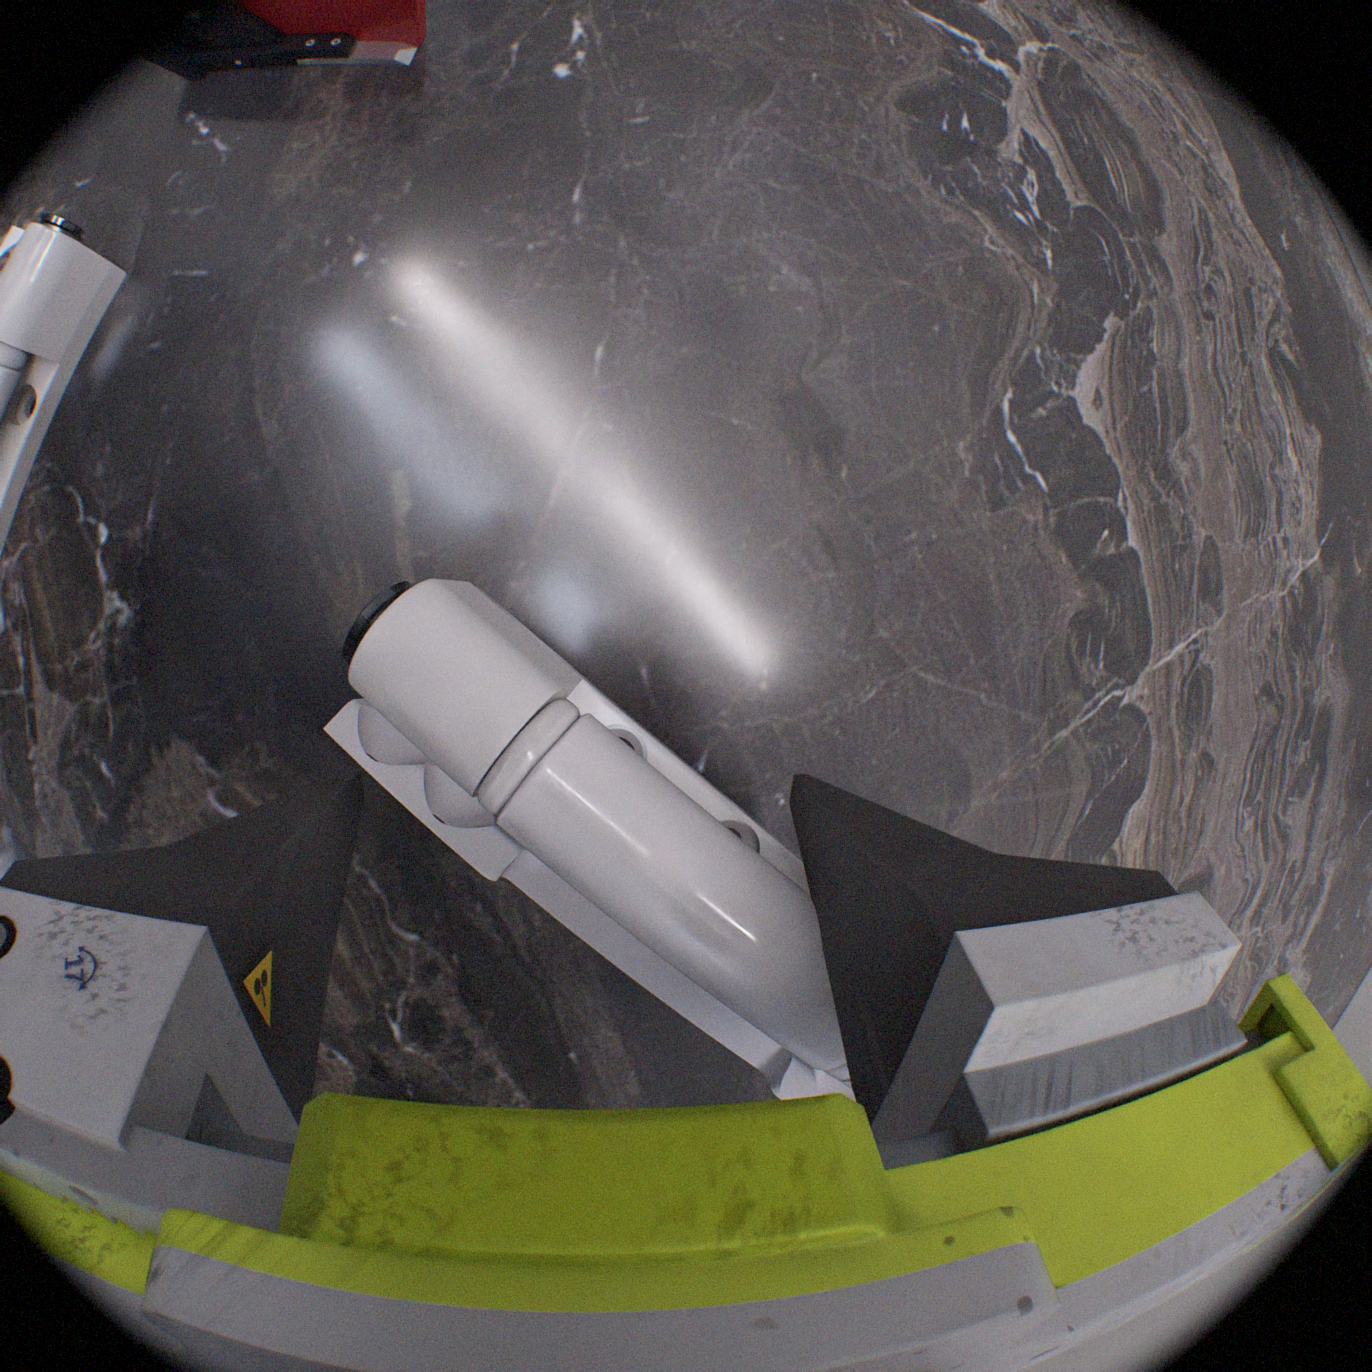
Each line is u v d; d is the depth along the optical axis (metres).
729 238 0.166
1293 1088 0.053
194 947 0.060
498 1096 0.202
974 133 0.173
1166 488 0.215
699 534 0.181
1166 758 0.239
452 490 0.166
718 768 0.195
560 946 0.196
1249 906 0.284
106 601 0.149
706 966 0.112
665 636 0.185
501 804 0.114
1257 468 0.227
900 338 0.182
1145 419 0.207
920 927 0.079
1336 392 0.239
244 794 0.168
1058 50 0.170
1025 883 0.083
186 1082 0.052
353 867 0.178
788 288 0.173
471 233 0.152
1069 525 0.207
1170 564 0.221
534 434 0.167
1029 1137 0.058
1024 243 0.184
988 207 0.179
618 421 0.171
